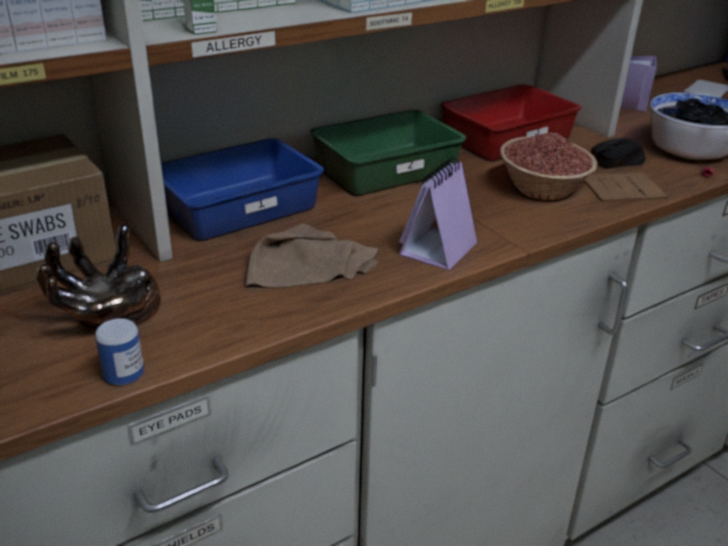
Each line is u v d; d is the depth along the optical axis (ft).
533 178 3.886
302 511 3.568
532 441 4.457
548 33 4.961
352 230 3.715
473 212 3.903
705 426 5.775
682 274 4.538
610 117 4.731
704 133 4.292
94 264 3.356
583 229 3.778
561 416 4.512
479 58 4.799
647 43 5.622
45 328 2.997
